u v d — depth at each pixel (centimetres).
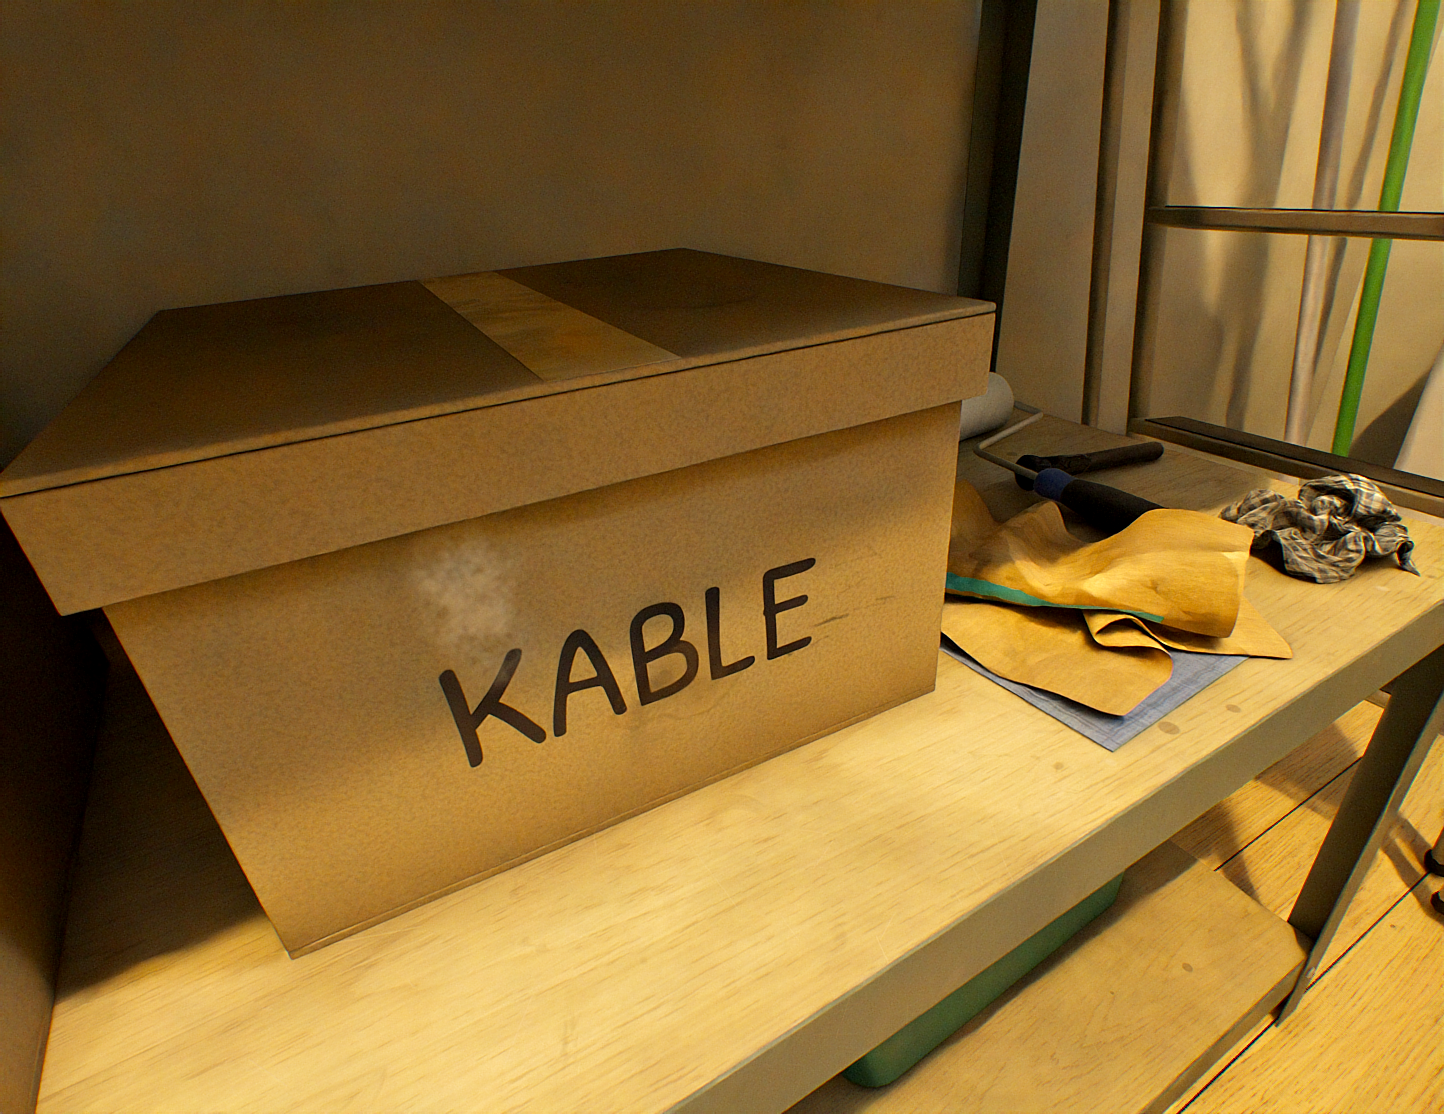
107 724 43.1
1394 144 104.7
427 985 28.2
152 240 48.7
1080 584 43.0
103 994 28.7
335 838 28.1
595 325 31.9
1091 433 74.4
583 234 62.1
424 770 28.6
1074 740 37.4
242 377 27.4
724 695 34.2
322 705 25.8
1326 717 42.8
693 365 26.2
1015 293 89.5
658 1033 26.2
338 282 54.7
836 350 28.6
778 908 30.2
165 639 22.7
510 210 58.6
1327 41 100.4
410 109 52.9
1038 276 90.4
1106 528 55.6
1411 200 121.1
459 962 29.0
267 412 23.1
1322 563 48.7
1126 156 89.9
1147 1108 60.0
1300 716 40.4
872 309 31.5
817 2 64.3
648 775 34.1
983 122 75.0
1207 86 92.2
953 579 47.3
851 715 39.0
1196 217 74.3
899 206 76.5
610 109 59.4
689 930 29.6
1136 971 69.8
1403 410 129.7
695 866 32.2
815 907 30.1
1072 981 69.4
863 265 77.1
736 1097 25.6
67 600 20.5
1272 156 104.1
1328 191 92.4
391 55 51.2
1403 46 109.4
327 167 51.8
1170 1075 62.1
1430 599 46.2
